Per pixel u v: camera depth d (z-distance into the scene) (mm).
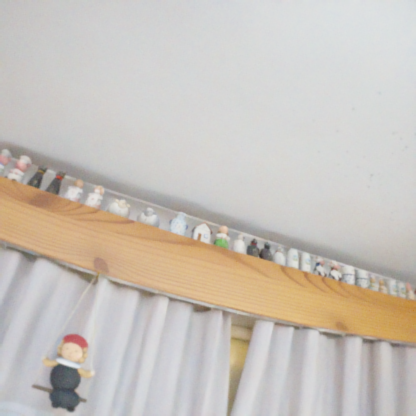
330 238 819
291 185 653
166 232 684
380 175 572
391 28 333
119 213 680
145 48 427
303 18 350
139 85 490
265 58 413
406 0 301
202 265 677
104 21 393
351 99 441
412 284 1013
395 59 367
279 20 360
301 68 415
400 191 600
